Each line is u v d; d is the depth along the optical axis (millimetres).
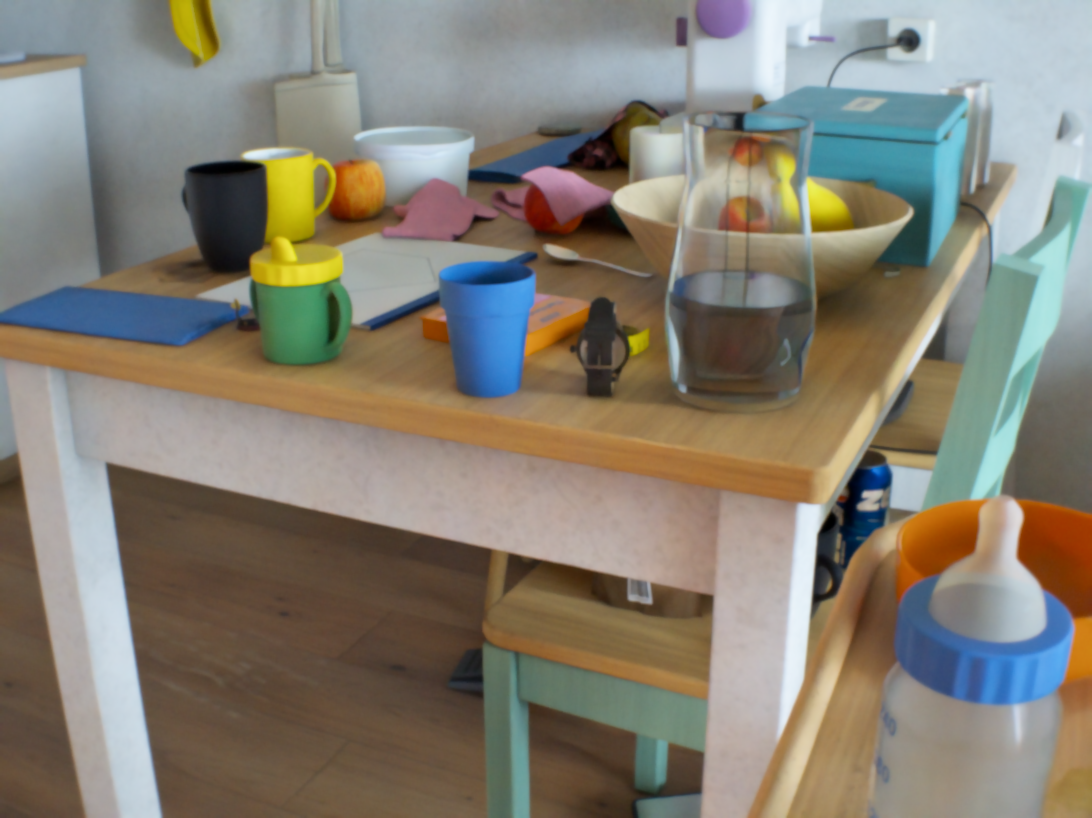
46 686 1922
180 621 2118
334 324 1045
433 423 960
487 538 1022
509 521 1008
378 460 1045
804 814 511
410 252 1371
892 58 1936
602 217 1552
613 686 1187
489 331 940
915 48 1932
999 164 1924
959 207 1582
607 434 899
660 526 950
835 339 1098
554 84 2238
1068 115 1705
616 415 931
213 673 1968
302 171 1417
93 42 2655
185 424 1127
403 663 2001
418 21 2312
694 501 931
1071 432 2036
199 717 1855
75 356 1105
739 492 869
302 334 1029
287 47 2450
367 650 2037
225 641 2059
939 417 1733
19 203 2526
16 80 2464
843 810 513
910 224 1320
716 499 923
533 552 1007
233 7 2474
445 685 1942
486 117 2315
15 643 2039
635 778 1692
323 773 1733
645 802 1617
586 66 2202
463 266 985
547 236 1459
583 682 1203
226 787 1699
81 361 1104
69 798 1665
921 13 1934
